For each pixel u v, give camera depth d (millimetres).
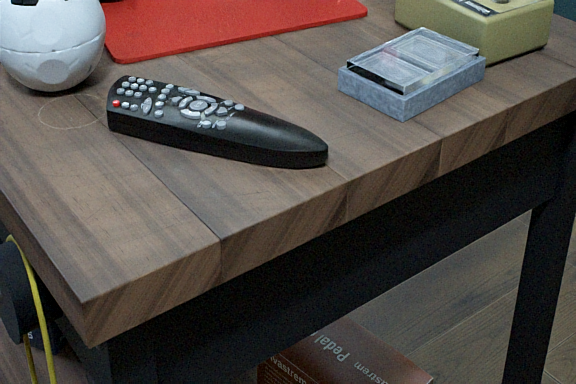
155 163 612
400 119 662
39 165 610
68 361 1273
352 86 694
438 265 1785
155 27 814
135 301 510
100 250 525
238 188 584
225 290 601
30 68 668
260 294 627
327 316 691
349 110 680
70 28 663
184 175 598
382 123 662
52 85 686
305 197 575
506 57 752
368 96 682
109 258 518
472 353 1565
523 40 755
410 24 807
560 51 777
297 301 658
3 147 632
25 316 639
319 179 594
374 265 705
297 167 603
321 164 611
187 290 534
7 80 728
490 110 680
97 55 697
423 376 1021
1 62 685
